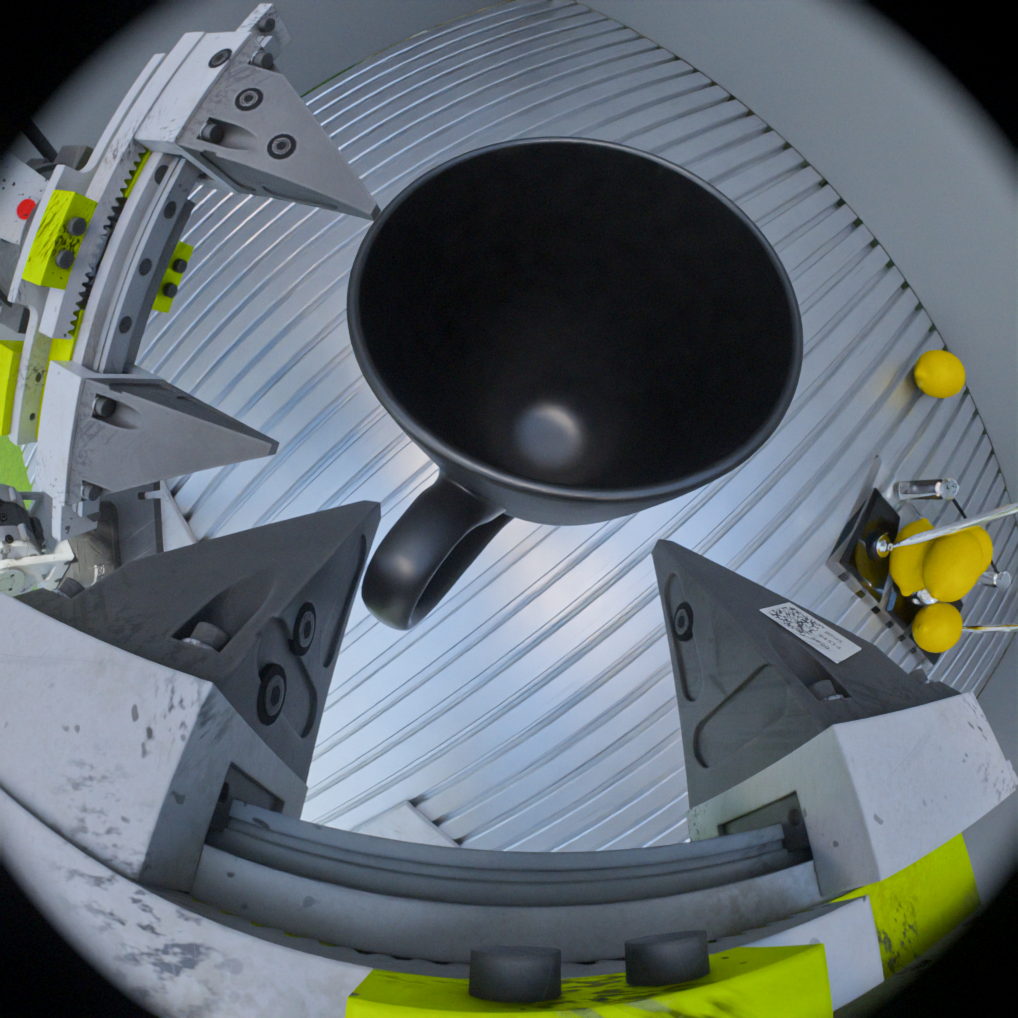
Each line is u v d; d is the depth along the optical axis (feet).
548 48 1.041
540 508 0.216
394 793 1.067
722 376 0.291
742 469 1.044
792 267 1.033
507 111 1.037
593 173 0.253
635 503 0.187
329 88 1.042
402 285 0.267
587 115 1.034
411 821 1.040
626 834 1.061
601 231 0.308
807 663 0.176
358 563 0.277
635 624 1.053
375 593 0.224
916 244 0.877
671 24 0.886
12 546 0.562
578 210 0.291
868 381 1.034
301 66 0.911
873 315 1.030
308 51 0.864
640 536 1.050
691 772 0.208
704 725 0.213
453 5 0.954
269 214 1.051
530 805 1.068
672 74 1.029
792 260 1.032
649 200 0.259
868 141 0.744
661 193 0.247
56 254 0.188
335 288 1.077
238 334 1.057
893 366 1.031
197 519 1.065
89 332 0.264
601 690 1.056
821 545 1.043
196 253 1.056
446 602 1.060
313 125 0.250
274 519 1.061
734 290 0.256
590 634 1.054
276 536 0.222
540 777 1.061
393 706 1.063
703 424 0.306
